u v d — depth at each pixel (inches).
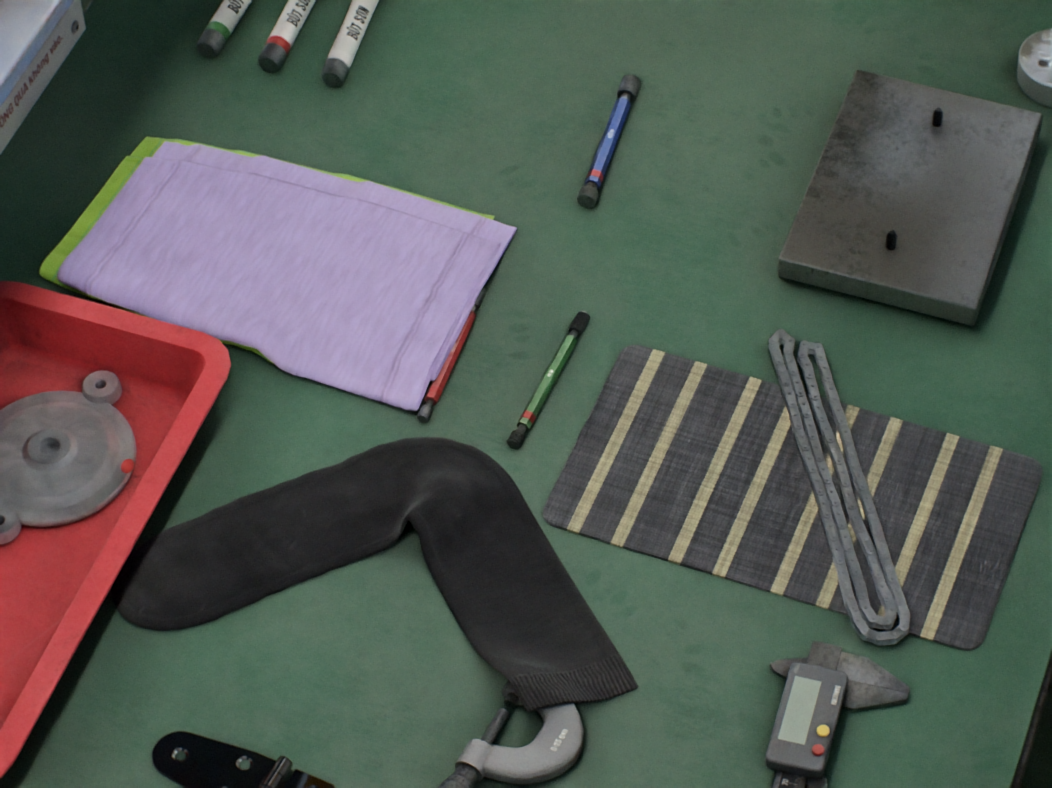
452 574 59.45
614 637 58.41
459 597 59.06
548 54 69.87
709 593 59.08
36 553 60.01
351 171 67.39
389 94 69.08
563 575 59.38
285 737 56.98
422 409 62.19
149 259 64.99
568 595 59.03
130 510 58.88
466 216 65.98
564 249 65.57
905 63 69.40
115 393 62.50
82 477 60.89
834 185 65.51
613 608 58.89
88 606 57.28
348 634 58.62
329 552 59.90
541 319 64.17
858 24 70.35
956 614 58.47
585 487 60.90
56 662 56.39
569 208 66.42
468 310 63.81
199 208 66.02
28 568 59.76
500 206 66.51
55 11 48.22
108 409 62.33
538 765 55.85
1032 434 61.65
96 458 61.22
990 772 56.01
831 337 63.62
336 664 58.13
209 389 60.99
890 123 66.81
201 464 61.66
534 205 66.51
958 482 60.74
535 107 68.66
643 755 56.51
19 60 47.37
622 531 60.11
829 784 55.94
